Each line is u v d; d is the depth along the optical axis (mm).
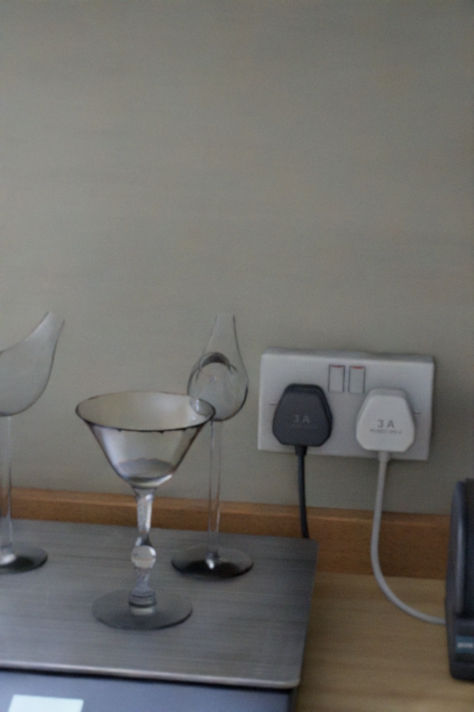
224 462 1306
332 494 1303
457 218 1234
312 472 1300
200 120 1236
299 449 1241
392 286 1253
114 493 1323
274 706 970
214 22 1216
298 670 1000
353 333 1266
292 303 1266
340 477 1298
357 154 1230
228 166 1243
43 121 1250
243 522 1288
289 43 1214
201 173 1247
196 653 1020
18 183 1265
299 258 1256
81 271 1278
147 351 1289
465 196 1229
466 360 1262
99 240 1270
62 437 1316
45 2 1226
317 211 1245
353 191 1237
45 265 1280
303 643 1041
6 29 1235
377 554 1256
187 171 1248
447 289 1249
